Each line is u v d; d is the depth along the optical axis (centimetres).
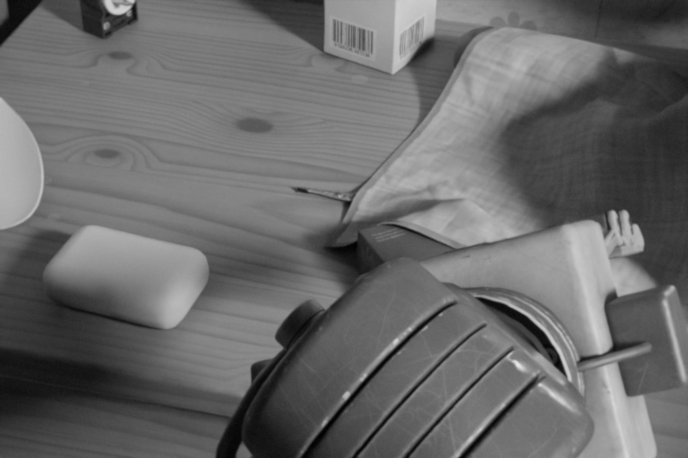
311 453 30.2
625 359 39.0
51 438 71.8
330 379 29.8
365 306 30.3
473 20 99.0
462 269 40.5
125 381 65.3
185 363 65.5
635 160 73.8
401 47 89.6
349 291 30.7
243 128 84.0
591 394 39.3
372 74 90.1
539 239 39.6
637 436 40.7
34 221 75.2
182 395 65.0
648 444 42.4
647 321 40.0
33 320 68.0
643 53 93.2
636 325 40.1
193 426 68.4
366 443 29.6
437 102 85.3
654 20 95.5
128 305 66.3
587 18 96.7
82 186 78.3
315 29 95.4
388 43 88.7
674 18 95.1
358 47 90.4
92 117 84.8
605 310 40.6
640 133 73.5
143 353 66.1
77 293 67.1
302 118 85.1
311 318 33.0
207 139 82.8
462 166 80.5
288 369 30.1
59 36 93.9
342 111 85.9
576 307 39.3
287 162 80.8
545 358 36.7
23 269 71.6
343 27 90.2
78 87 87.9
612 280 43.7
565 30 97.7
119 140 82.5
